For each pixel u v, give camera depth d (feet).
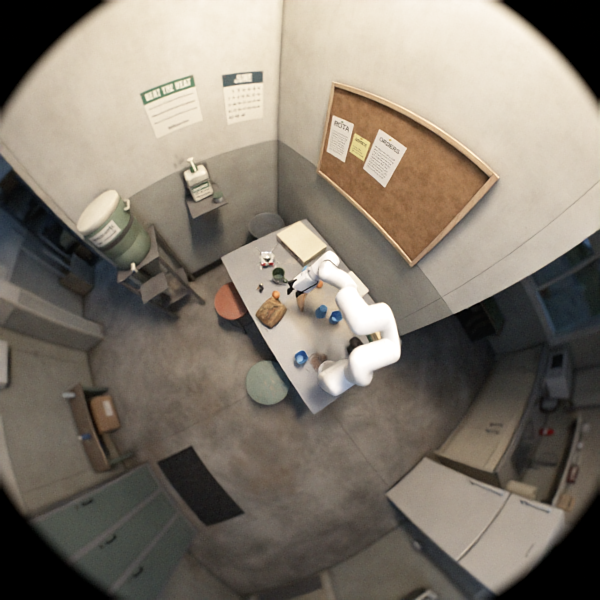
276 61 1.904
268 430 4.813
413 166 1.728
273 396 3.900
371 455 4.663
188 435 4.397
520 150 0.639
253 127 3.159
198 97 1.950
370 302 4.039
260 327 3.615
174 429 4.387
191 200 3.636
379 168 2.155
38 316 2.110
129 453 3.487
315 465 4.472
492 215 1.246
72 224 1.960
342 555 2.818
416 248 2.383
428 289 2.579
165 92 1.509
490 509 1.207
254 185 4.705
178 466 3.871
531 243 0.957
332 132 2.374
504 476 1.846
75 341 3.874
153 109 1.641
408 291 3.001
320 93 2.003
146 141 2.060
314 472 4.372
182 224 4.300
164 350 5.321
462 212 1.505
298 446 4.692
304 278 2.707
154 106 1.606
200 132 2.618
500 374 5.027
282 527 3.388
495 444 2.802
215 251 6.023
